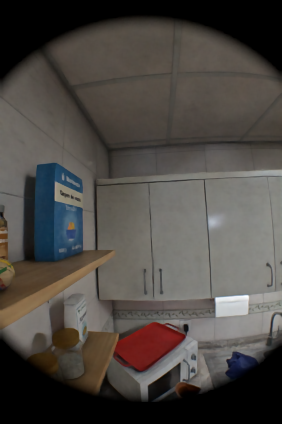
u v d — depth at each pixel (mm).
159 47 551
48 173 448
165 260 972
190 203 992
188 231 977
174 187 1009
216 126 1104
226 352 1094
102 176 1215
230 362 945
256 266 923
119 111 929
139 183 1030
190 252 965
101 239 1016
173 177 1014
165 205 1003
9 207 412
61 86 667
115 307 1288
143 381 663
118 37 501
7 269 204
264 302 1193
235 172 985
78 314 512
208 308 1227
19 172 451
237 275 928
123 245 1001
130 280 978
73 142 790
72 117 778
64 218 485
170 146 1377
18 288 222
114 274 989
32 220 500
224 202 976
